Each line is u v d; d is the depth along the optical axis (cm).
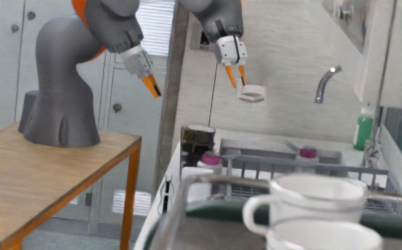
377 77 99.5
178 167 244.2
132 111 415.6
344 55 123.5
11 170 254.4
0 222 210.7
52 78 282.5
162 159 300.3
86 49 283.0
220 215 67.2
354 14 137.4
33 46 410.9
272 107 294.3
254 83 292.7
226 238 62.6
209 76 293.0
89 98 289.8
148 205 426.0
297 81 291.7
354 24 137.8
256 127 296.2
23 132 296.8
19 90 416.3
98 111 416.6
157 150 302.7
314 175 61.8
